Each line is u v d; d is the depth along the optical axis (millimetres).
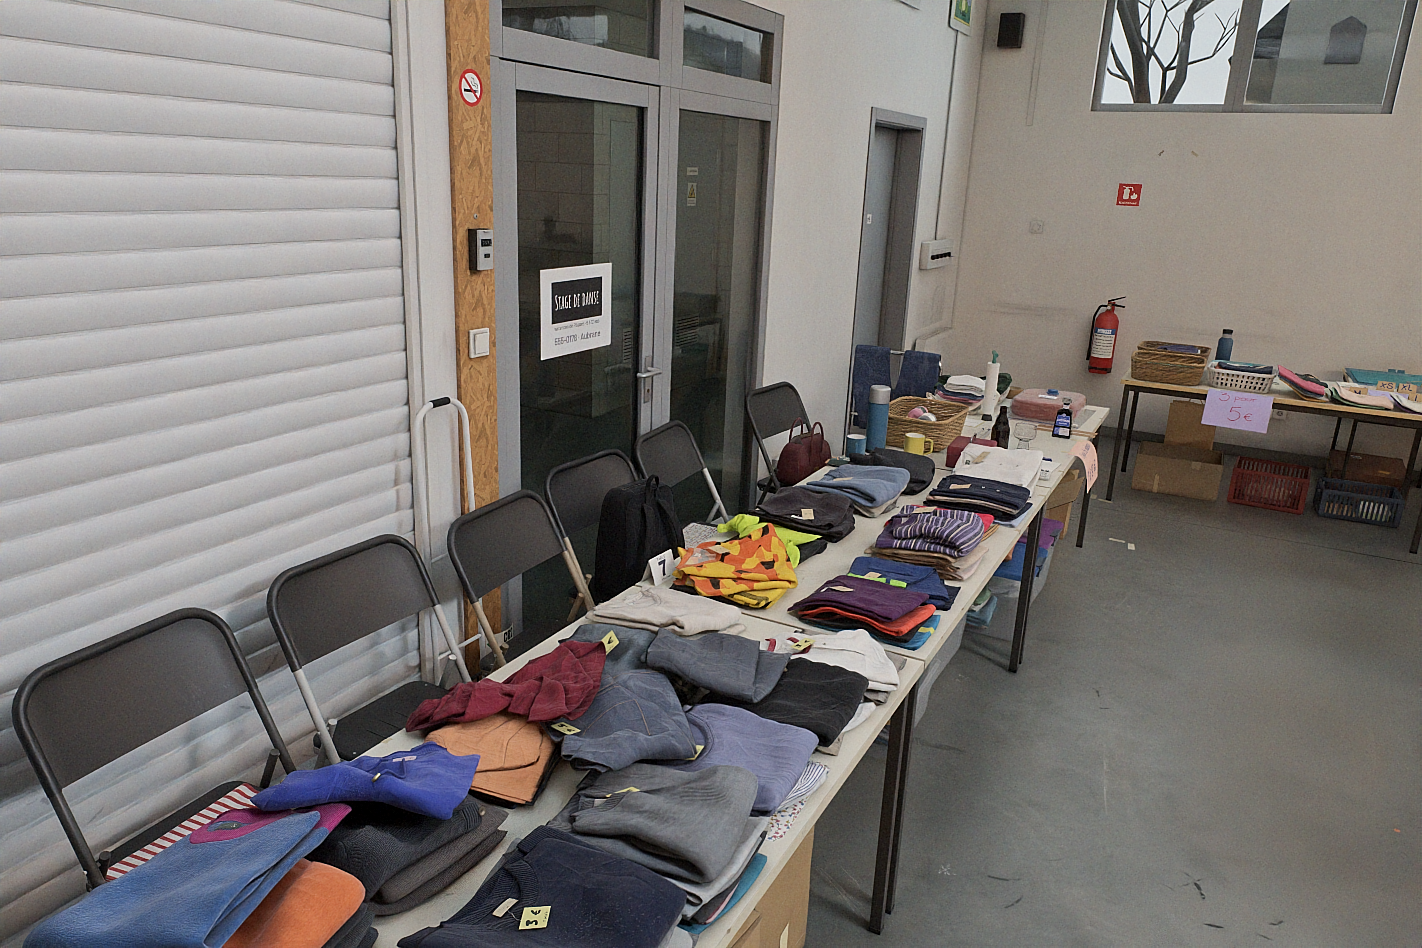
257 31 2272
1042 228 7467
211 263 2253
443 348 2909
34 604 2047
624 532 3232
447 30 2704
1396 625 4492
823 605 2573
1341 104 6519
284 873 1386
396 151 2671
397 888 1473
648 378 3969
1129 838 2946
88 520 2116
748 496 5051
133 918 1288
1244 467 6350
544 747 1885
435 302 2849
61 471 2041
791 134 4739
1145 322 7290
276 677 2617
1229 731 3552
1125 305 7325
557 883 1428
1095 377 7538
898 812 2515
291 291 2452
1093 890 2724
